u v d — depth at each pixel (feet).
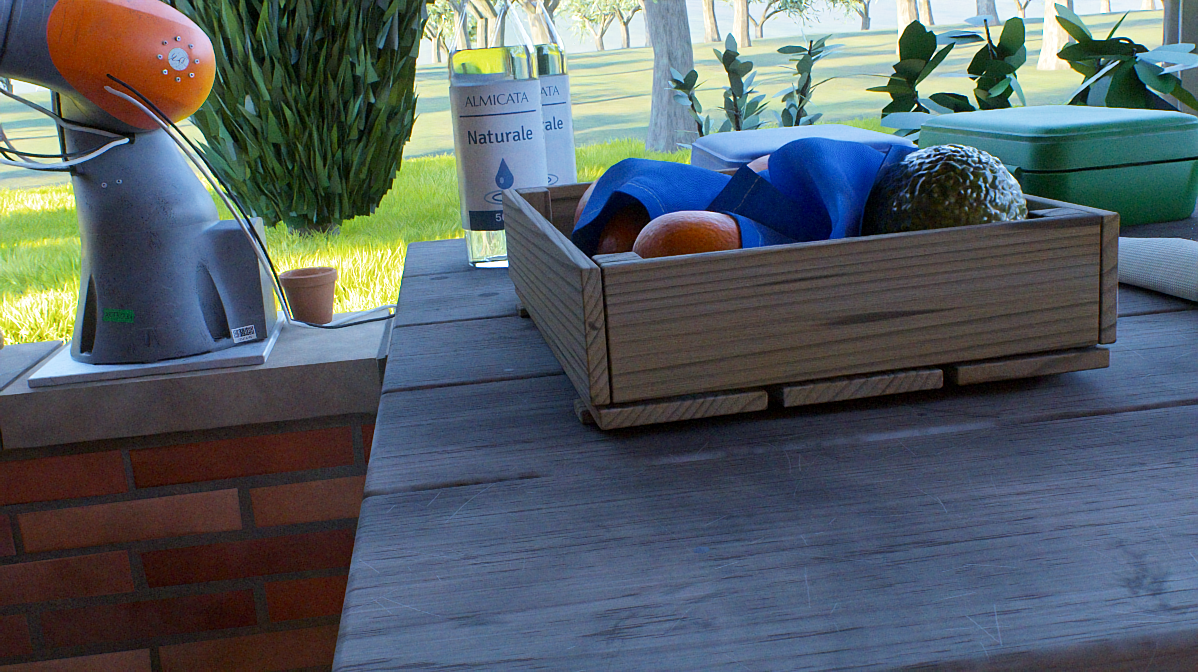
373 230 20.253
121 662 5.240
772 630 1.052
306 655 5.337
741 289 1.559
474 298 2.589
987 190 1.628
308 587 5.279
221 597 5.240
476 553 1.262
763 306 1.569
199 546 5.184
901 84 4.736
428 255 3.203
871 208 1.728
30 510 5.067
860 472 1.409
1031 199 1.805
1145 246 2.214
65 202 28.660
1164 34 6.239
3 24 4.542
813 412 1.643
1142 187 2.817
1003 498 1.301
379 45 18.224
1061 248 1.624
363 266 16.111
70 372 4.948
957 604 1.074
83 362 5.094
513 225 2.291
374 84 18.699
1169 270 2.094
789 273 1.566
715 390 1.583
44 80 4.711
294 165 18.258
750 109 5.677
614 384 1.556
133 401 4.944
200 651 5.276
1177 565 1.116
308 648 5.332
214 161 19.339
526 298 2.203
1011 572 1.127
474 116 2.808
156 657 5.268
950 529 1.233
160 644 5.257
